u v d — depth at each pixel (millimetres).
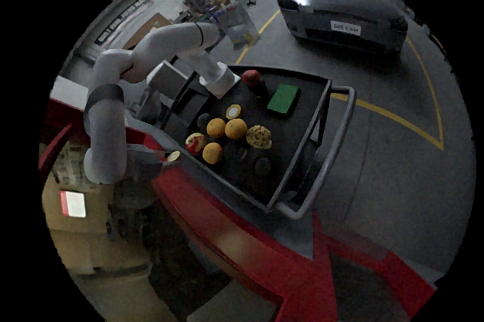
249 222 397
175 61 3054
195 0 2042
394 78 812
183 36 159
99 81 86
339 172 1018
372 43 635
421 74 552
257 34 1732
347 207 940
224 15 1313
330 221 972
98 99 86
